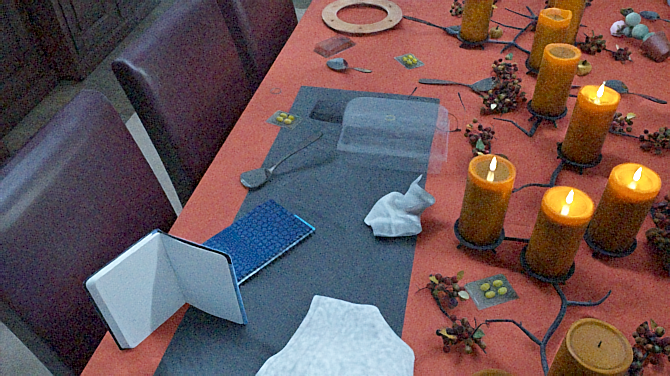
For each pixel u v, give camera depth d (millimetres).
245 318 879
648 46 1470
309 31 1674
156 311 876
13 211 825
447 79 1447
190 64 1273
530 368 825
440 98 1380
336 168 1185
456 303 874
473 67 1489
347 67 1455
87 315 944
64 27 2804
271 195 1127
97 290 757
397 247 1012
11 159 878
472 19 1490
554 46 1201
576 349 647
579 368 636
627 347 644
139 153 1104
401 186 1137
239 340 874
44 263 865
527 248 933
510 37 1612
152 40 1180
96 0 3043
